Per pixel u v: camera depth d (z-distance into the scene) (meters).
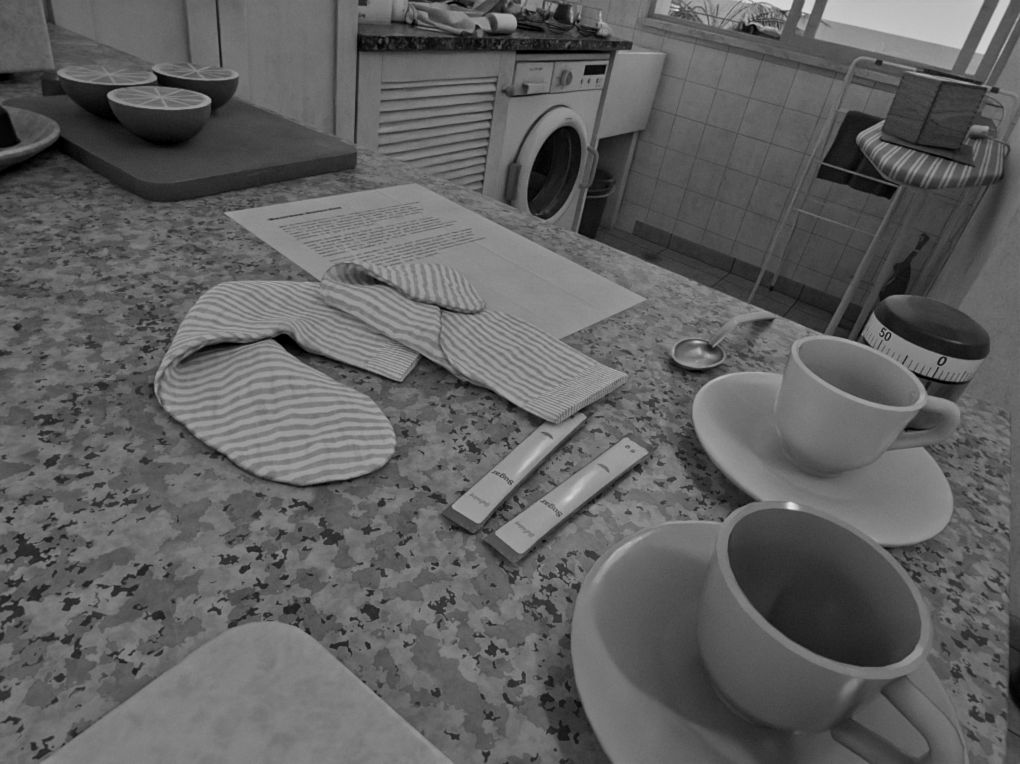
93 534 0.218
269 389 0.279
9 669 0.176
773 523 0.202
